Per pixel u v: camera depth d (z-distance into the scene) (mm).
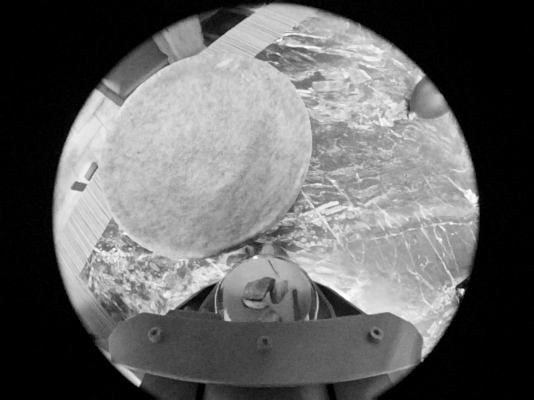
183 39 383
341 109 232
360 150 227
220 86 197
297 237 222
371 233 219
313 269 218
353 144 228
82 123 1075
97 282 227
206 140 226
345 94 234
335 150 228
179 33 360
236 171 222
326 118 232
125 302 223
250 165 215
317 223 222
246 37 249
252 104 198
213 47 250
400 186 222
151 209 186
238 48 248
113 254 229
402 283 212
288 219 224
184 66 180
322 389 51
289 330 52
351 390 52
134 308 222
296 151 169
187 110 213
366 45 241
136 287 224
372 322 52
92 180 240
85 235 234
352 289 215
